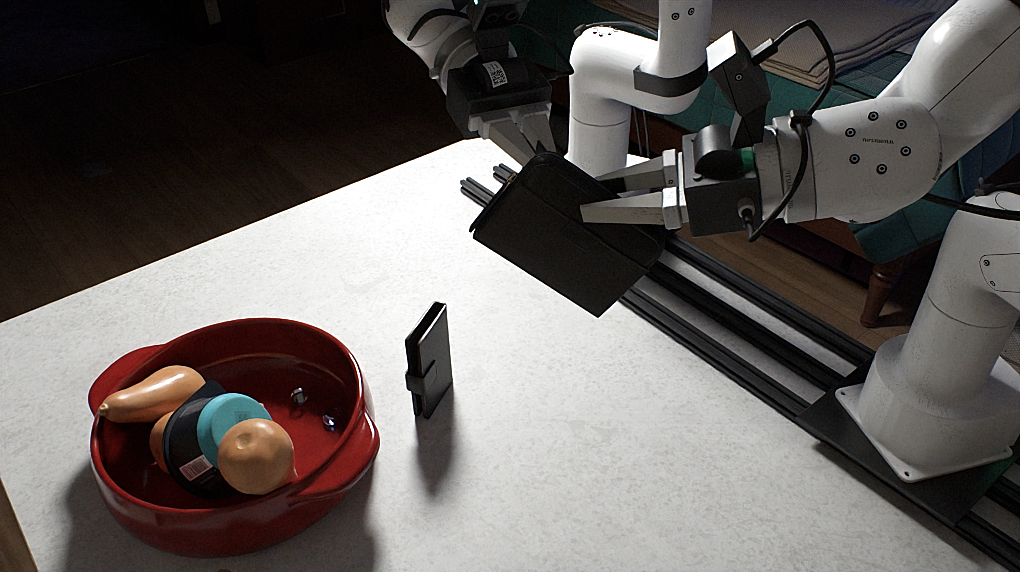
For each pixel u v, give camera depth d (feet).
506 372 3.191
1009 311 2.377
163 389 2.780
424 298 3.548
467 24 2.442
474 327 3.398
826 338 3.257
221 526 2.402
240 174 8.963
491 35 2.326
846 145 1.797
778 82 6.531
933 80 1.815
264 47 10.906
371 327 3.404
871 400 2.754
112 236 8.064
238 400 2.622
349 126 9.807
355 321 3.434
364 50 11.573
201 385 2.886
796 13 7.346
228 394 2.642
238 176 8.931
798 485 2.761
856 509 2.684
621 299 3.501
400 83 10.723
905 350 2.664
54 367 3.234
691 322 3.411
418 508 2.701
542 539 2.606
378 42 11.792
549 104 2.394
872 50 6.736
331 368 3.098
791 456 2.857
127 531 2.520
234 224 8.209
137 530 2.463
